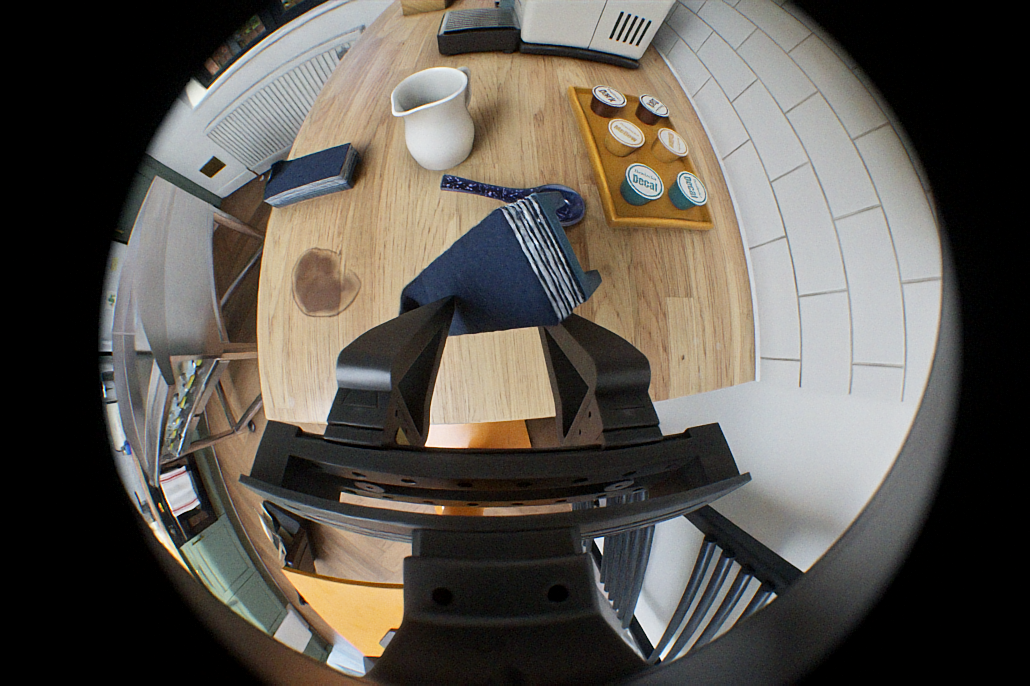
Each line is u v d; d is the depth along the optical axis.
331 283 0.218
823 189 0.126
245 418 0.815
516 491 0.079
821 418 0.173
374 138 0.218
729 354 0.272
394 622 0.210
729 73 0.164
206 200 0.659
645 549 0.397
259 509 0.943
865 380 0.110
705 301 0.267
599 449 0.070
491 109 0.235
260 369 0.205
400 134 0.222
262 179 0.924
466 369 0.237
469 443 1.120
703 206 0.254
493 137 0.236
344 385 0.068
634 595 0.401
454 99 0.143
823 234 0.147
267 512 0.854
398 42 0.209
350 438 0.058
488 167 0.236
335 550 1.028
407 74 0.218
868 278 0.098
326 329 0.219
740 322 0.275
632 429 0.071
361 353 0.069
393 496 0.072
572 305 0.101
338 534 1.036
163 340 0.172
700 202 0.228
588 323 0.107
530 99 0.240
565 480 0.064
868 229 0.083
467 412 0.237
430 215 0.230
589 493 0.080
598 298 0.250
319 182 0.185
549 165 0.244
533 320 0.105
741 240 0.276
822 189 0.127
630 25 0.156
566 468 0.062
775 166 0.182
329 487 0.068
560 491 0.080
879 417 0.087
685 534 0.412
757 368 0.278
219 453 0.891
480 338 0.238
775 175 0.188
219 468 0.881
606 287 0.251
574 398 0.112
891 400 0.073
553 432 1.176
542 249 0.092
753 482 0.271
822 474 0.154
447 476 0.057
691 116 0.270
